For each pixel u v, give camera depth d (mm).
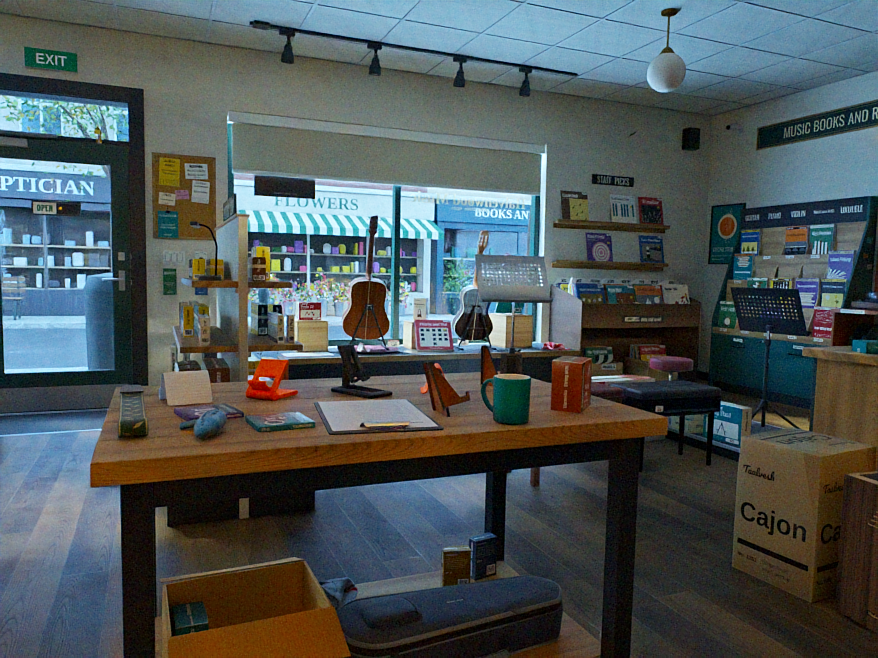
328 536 2839
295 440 1229
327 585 1860
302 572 1700
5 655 1923
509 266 4395
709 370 6901
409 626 1497
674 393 3877
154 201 5280
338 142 5849
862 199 5694
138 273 5274
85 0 4545
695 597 2360
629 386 3988
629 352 7015
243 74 5469
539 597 1646
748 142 6927
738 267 6793
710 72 5838
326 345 5597
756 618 2222
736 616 2233
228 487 1195
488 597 1641
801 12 4500
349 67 5795
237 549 2687
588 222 6769
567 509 3230
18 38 4858
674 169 7233
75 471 3671
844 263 5747
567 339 6476
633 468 1530
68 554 2608
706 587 2439
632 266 7115
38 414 5046
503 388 1389
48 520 2954
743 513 2569
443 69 5907
